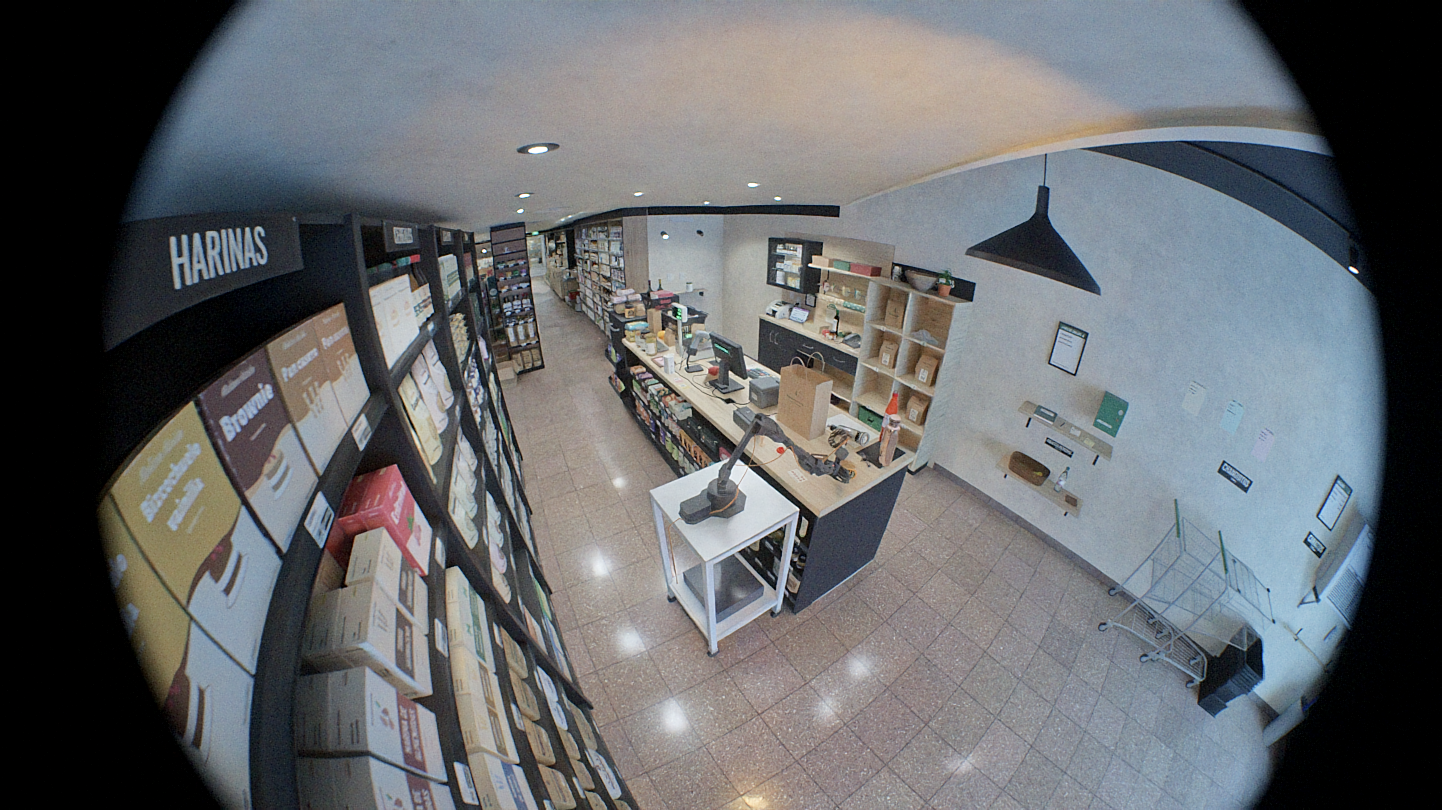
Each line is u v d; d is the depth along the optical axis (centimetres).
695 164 127.2
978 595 195.0
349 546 40.2
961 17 16.4
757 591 179.2
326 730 11.7
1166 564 122.8
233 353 22.8
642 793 102.3
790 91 46.9
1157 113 12.1
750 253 472.8
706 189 234.1
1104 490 177.4
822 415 187.2
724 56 34.3
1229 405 82.6
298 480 21.8
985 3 12.8
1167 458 130.1
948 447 300.5
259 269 13.6
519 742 49.2
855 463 172.7
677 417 264.7
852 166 112.2
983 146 54.5
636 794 101.4
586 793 64.1
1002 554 222.6
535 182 125.8
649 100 50.9
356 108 18.1
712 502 148.9
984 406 260.9
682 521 144.2
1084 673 122.2
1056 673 130.4
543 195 176.9
